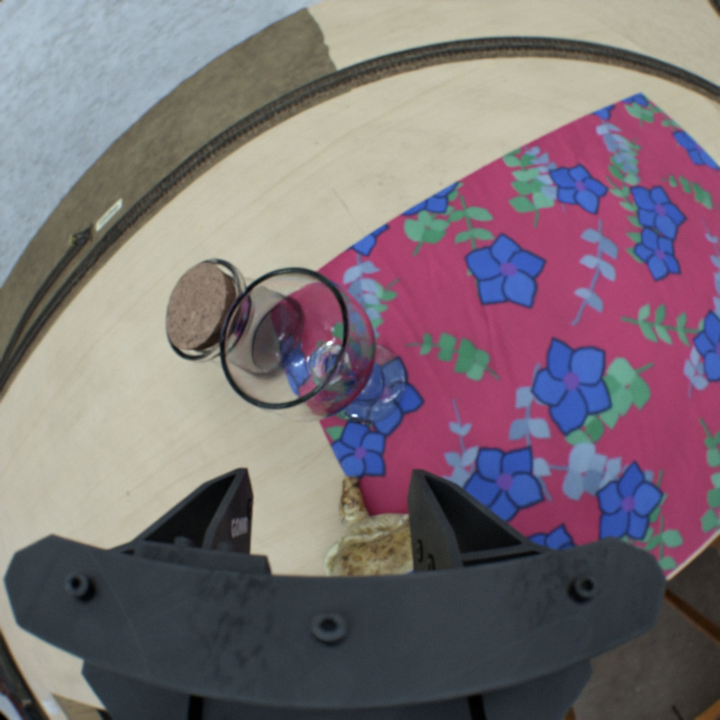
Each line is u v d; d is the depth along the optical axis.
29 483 0.342
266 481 0.247
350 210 0.276
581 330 0.209
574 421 0.200
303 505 0.236
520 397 0.212
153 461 0.280
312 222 0.283
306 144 0.308
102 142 0.431
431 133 0.273
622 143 0.223
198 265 0.195
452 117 0.272
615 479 0.184
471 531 0.103
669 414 0.180
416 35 0.313
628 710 0.704
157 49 0.352
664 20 0.230
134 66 0.355
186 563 0.051
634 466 0.182
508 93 0.263
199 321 0.186
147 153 0.394
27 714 0.232
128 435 0.294
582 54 0.247
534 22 0.278
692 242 0.193
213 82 0.395
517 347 0.219
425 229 0.253
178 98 0.414
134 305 0.327
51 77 0.278
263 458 0.251
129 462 0.288
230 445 0.261
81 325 0.354
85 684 0.257
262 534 0.239
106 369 0.322
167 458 0.276
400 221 0.260
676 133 0.209
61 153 0.396
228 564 0.052
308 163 0.301
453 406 0.222
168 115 0.407
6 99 0.247
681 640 0.741
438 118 0.275
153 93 0.414
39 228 0.472
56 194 0.448
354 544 0.185
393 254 0.255
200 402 0.277
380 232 0.262
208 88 0.393
